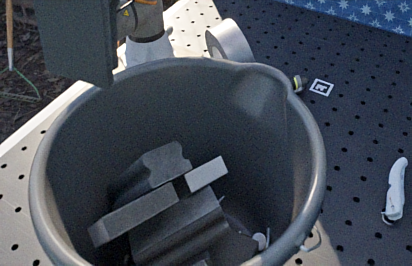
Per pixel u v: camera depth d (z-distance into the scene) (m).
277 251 0.379
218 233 0.537
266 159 0.614
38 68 2.585
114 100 0.582
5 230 0.675
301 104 0.533
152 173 0.508
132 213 0.480
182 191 0.568
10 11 2.252
